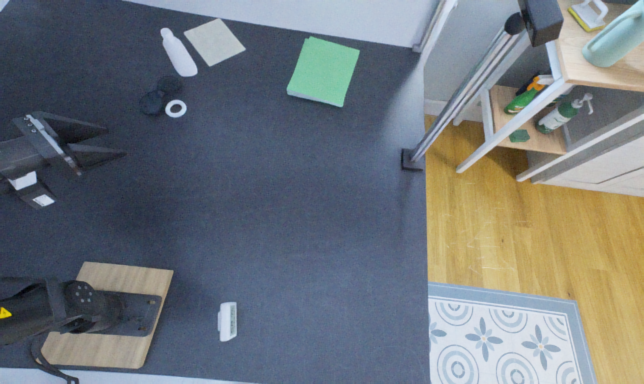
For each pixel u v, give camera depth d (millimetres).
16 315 367
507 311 1313
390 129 792
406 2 787
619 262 1453
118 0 883
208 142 729
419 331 604
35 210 632
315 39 872
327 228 671
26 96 733
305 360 567
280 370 557
